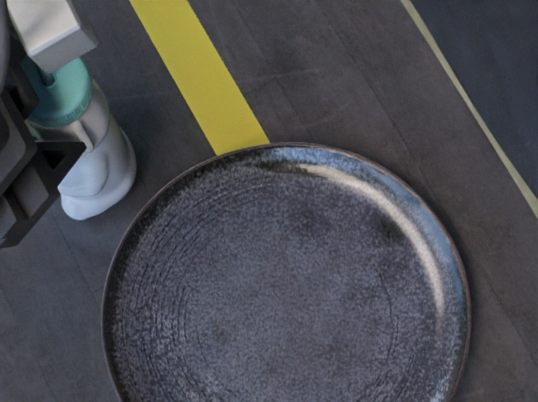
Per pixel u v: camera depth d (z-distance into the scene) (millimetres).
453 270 686
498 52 651
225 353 682
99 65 743
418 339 684
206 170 703
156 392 674
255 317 688
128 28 750
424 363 679
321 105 734
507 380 685
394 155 725
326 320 687
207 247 700
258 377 678
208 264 697
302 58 743
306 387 676
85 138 595
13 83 545
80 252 708
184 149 726
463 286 680
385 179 701
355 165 705
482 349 690
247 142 727
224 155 703
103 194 679
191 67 742
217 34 748
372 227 703
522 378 685
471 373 686
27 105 542
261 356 681
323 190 709
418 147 726
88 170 638
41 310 698
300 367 679
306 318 687
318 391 675
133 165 693
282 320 687
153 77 740
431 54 744
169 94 737
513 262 705
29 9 454
